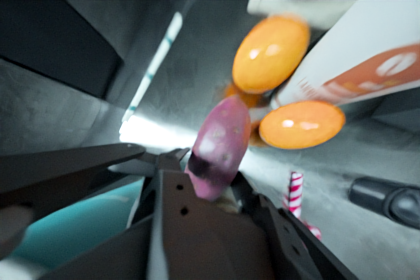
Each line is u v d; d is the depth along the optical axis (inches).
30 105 26.50
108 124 42.50
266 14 4.72
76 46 28.01
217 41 4.88
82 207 2.23
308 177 5.16
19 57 22.30
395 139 4.88
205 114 5.14
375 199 4.23
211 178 3.07
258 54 2.88
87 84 34.03
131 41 39.27
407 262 5.20
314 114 2.70
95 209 2.20
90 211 2.12
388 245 5.24
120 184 5.58
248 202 2.80
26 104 25.91
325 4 4.05
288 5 3.20
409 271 5.05
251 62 3.08
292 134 3.04
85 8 25.99
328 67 2.38
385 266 5.32
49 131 31.98
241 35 4.82
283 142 3.40
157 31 39.19
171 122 5.24
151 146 5.37
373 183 4.53
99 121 42.56
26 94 25.17
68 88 30.58
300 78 3.12
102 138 43.02
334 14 3.02
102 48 32.53
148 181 2.06
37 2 20.92
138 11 36.33
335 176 5.10
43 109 28.66
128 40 38.31
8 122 25.11
